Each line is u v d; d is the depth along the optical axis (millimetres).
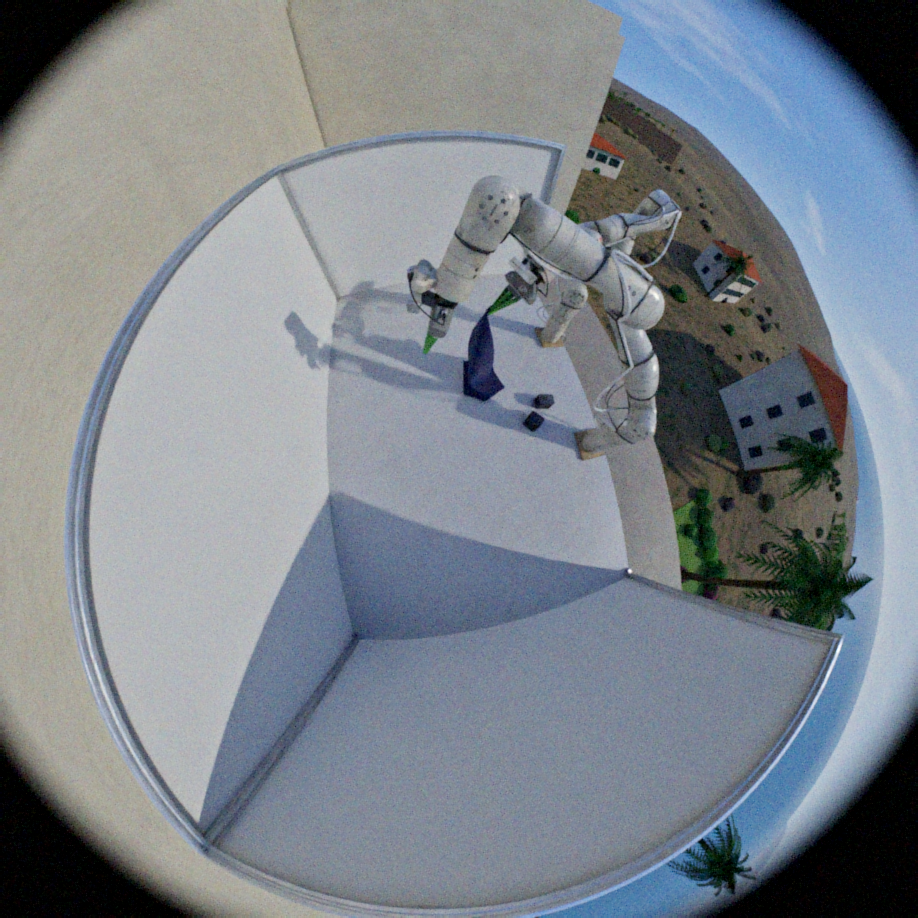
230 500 329
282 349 575
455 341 962
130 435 142
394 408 868
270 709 189
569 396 890
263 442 465
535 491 779
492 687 354
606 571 682
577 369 1862
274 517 452
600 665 320
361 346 957
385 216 698
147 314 153
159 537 162
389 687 381
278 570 408
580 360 1893
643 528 1447
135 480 143
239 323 383
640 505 1505
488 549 722
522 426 849
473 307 1028
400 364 926
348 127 776
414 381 902
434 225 784
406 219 733
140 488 149
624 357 396
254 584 322
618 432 595
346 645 548
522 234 239
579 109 639
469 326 989
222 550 275
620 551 702
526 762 144
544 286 2197
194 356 264
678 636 279
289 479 550
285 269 559
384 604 659
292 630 367
